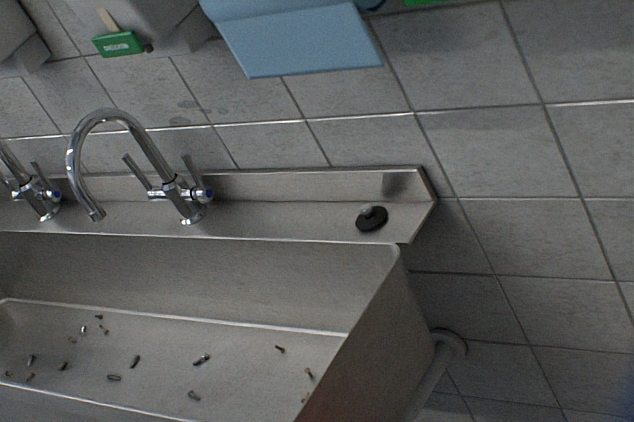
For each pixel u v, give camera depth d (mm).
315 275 1726
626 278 1532
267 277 1802
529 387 1839
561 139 1413
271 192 1802
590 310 1620
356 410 1492
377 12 1423
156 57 1623
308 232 1699
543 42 1318
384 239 1594
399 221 1611
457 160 1542
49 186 2091
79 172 1707
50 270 2211
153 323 2061
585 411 1808
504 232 1597
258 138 1742
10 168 2106
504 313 1732
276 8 1323
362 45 1299
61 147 2078
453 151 1533
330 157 1683
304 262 1721
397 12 1408
